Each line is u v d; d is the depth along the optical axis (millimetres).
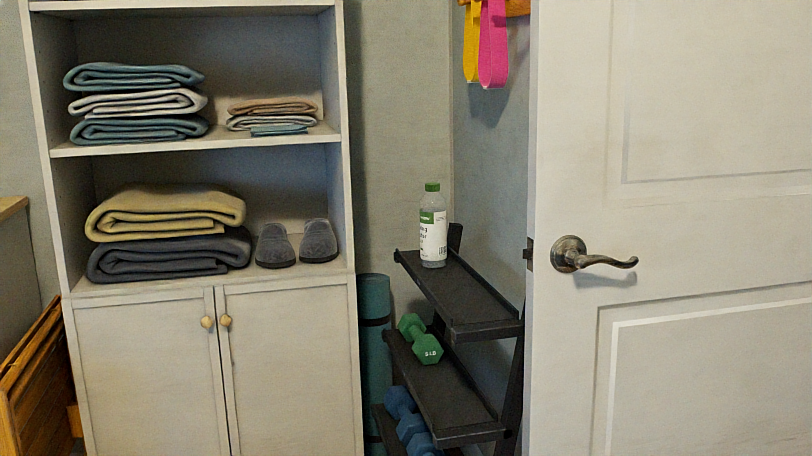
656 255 1175
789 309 1276
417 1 1980
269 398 1707
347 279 1672
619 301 1180
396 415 1817
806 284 1281
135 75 1521
